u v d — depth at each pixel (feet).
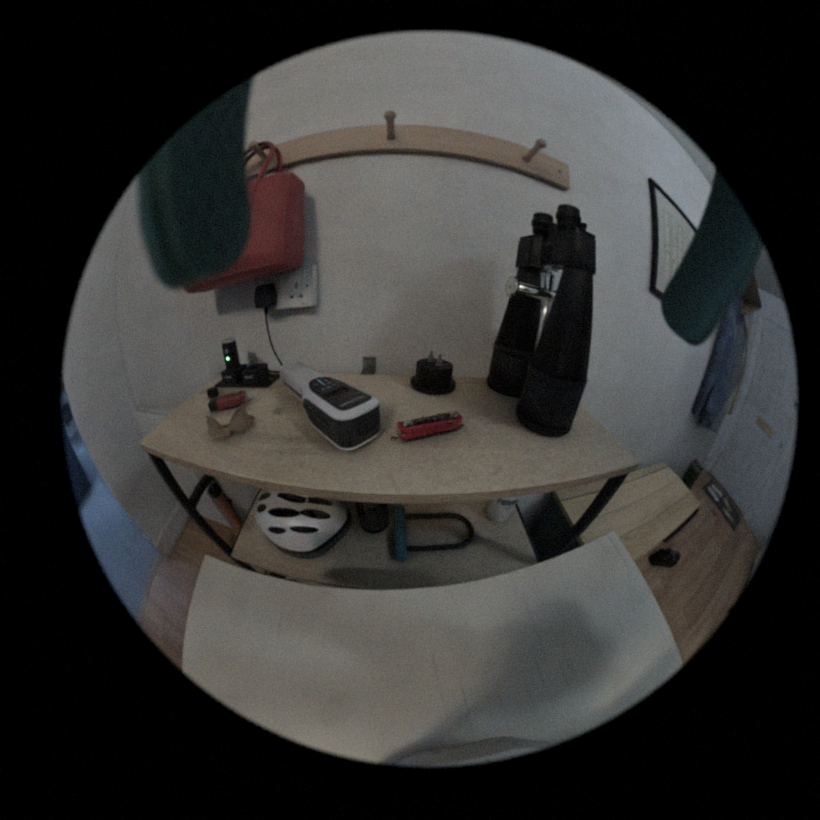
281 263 0.911
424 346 1.605
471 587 0.576
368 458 0.829
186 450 0.637
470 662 0.332
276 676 0.170
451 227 1.224
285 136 0.636
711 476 3.540
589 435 1.054
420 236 1.243
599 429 1.114
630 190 0.915
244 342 1.422
